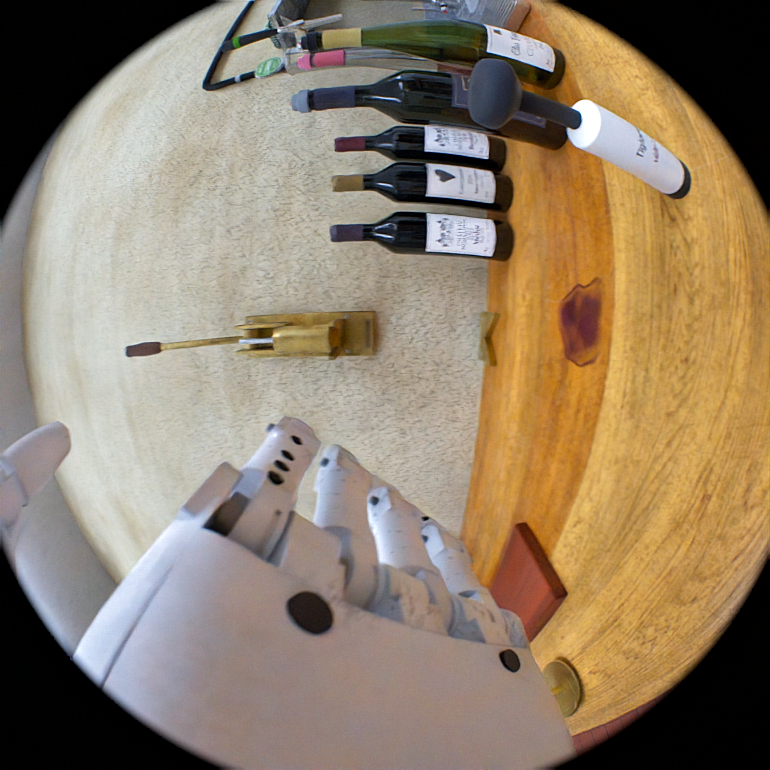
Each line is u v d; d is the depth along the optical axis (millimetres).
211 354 582
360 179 386
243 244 521
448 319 575
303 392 610
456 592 60
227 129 430
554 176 257
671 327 139
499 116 90
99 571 836
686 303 120
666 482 138
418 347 589
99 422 625
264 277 543
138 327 555
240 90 390
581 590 208
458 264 545
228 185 478
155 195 462
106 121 314
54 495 676
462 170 366
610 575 174
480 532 565
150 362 581
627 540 167
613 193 169
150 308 544
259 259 532
